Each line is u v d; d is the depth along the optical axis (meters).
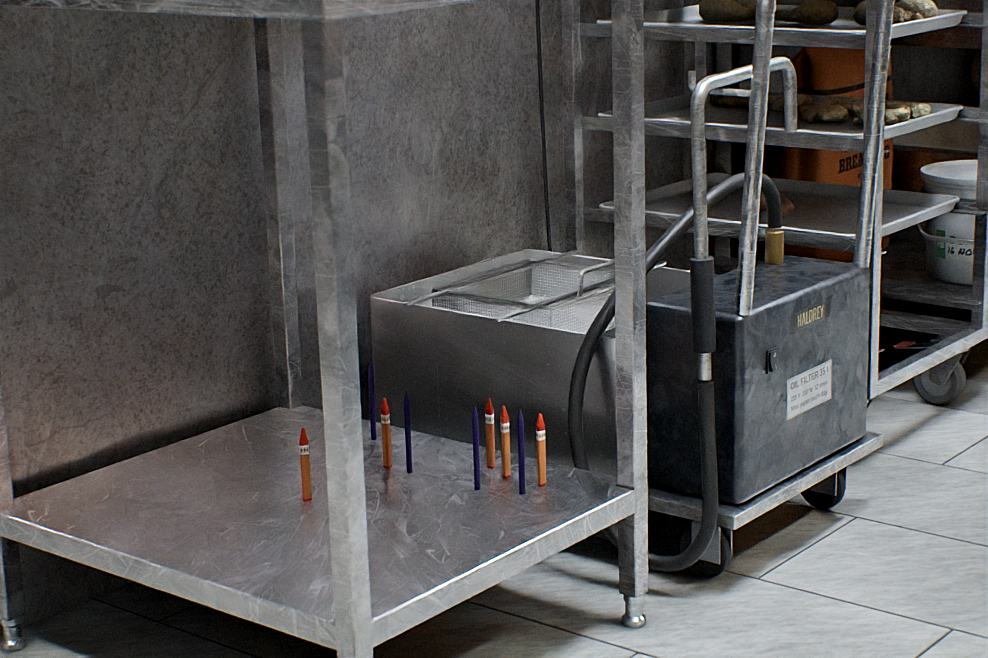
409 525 2.253
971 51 4.617
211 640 2.419
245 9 1.826
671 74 3.547
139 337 2.568
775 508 2.836
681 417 2.519
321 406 2.887
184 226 2.606
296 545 2.198
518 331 2.648
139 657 2.369
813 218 3.190
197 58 2.581
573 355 2.592
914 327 3.348
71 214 2.444
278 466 2.489
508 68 3.142
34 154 2.383
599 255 3.439
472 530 2.230
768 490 2.558
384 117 2.909
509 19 3.126
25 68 2.353
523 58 3.171
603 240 3.442
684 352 2.491
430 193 3.025
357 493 1.924
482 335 2.694
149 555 2.180
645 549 2.395
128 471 2.487
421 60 2.960
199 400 2.677
